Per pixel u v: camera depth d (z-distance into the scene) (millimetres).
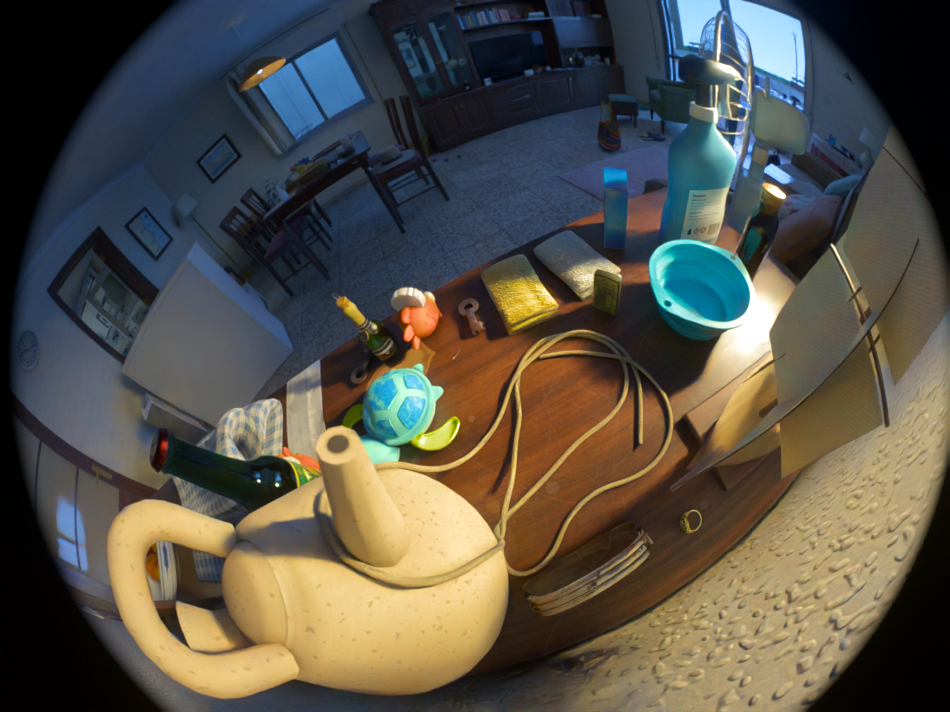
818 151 710
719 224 288
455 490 271
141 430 1089
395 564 100
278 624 58
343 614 72
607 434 257
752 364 228
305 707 104
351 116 2404
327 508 111
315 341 1784
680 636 111
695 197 254
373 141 2780
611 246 364
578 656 162
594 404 275
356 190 3116
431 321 348
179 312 1061
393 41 1648
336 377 389
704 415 225
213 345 1332
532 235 1687
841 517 67
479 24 1757
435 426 311
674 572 175
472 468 278
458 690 159
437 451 296
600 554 163
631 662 114
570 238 369
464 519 151
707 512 191
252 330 1514
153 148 1101
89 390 629
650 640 131
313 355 1720
